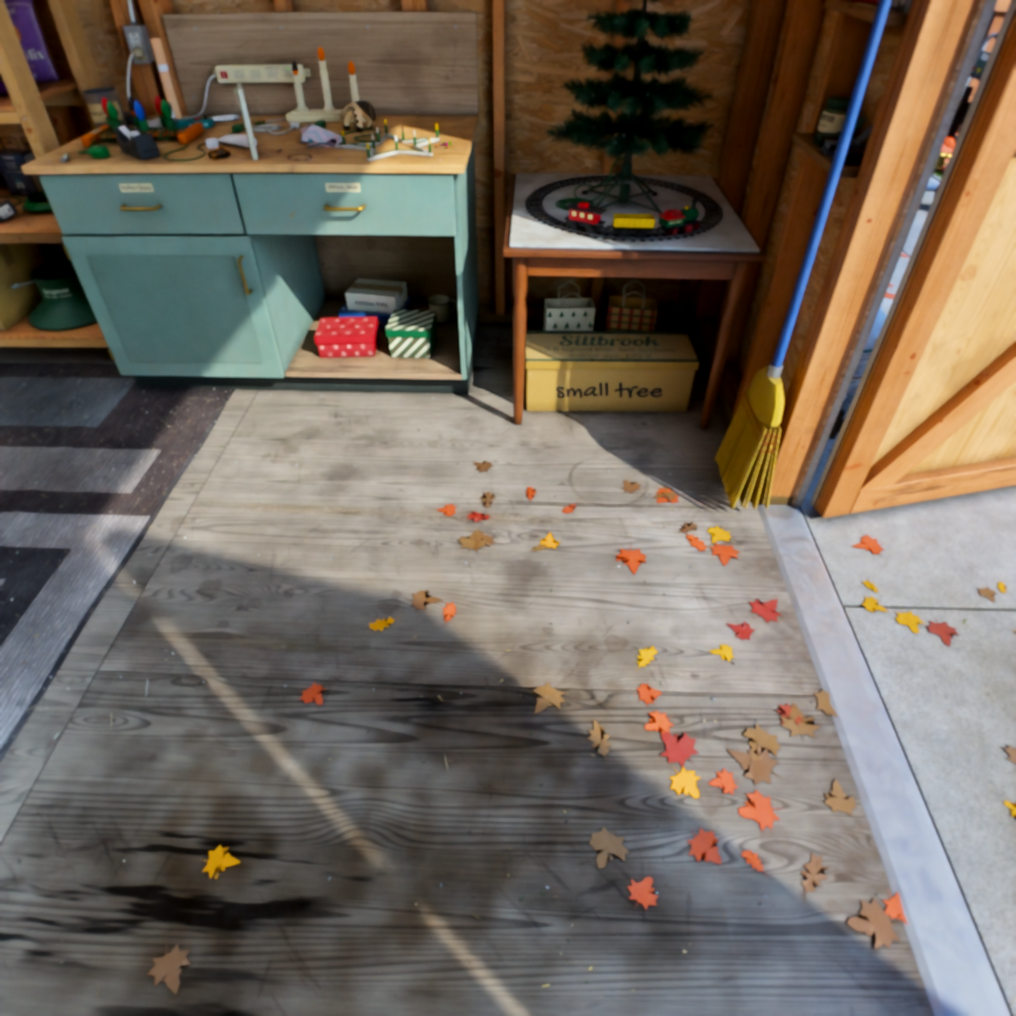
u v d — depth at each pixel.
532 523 1.916
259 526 1.904
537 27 2.201
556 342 2.300
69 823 1.276
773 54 2.152
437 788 1.337
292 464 2.117
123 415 2.316
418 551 1.832
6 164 2.371
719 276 1.903
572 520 1.926
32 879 1.199
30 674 1.524
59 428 2.257
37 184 2.425
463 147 1.969
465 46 2.154
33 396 2.409
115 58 2.295
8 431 2.245
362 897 1.184
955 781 1.343
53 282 2.431
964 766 1.367
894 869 1.214
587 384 2.268
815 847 1.249
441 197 1.897
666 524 1.914
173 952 1.114
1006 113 1.205
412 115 2.291
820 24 1.797
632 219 1.828
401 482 2.051
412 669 1.546
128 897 1.179
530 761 1.379
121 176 1.882
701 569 1.784
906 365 1.577
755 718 1.454
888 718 1.451
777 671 1.544
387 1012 1.056
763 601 1.701
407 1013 1.056
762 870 1.218
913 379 1.667
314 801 1.314
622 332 2.357
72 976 1.085
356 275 2.701
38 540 1.853
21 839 1.252
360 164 1.836
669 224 1.845
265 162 1.856
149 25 2.153
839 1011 1.056
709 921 1.157
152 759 1.377
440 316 2.588
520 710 1.468
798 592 1.718
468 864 1.228
